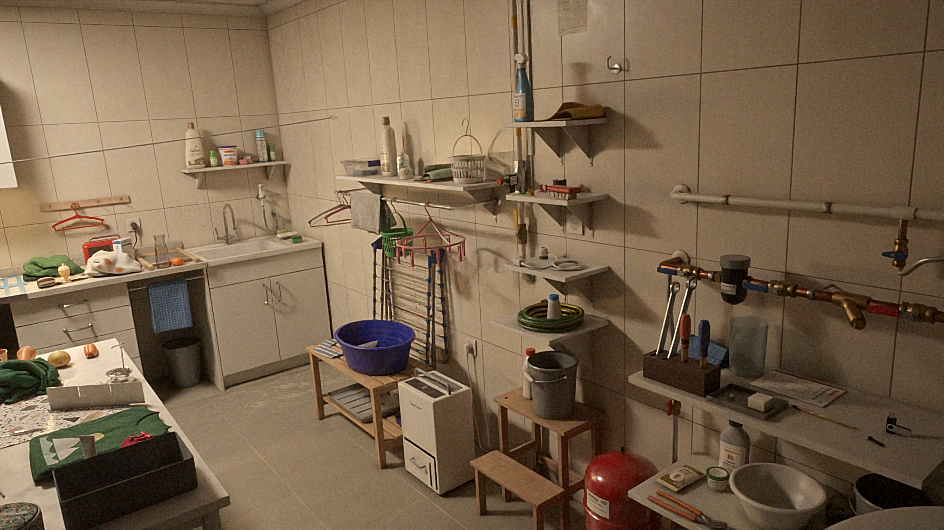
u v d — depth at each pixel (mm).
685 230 2160
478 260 3128
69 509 1494
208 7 4392
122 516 1570
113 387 2199
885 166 1649
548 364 2699
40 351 3608
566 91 2473
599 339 2573
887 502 1721
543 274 2411
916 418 1625
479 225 3070
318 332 4650
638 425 2490
